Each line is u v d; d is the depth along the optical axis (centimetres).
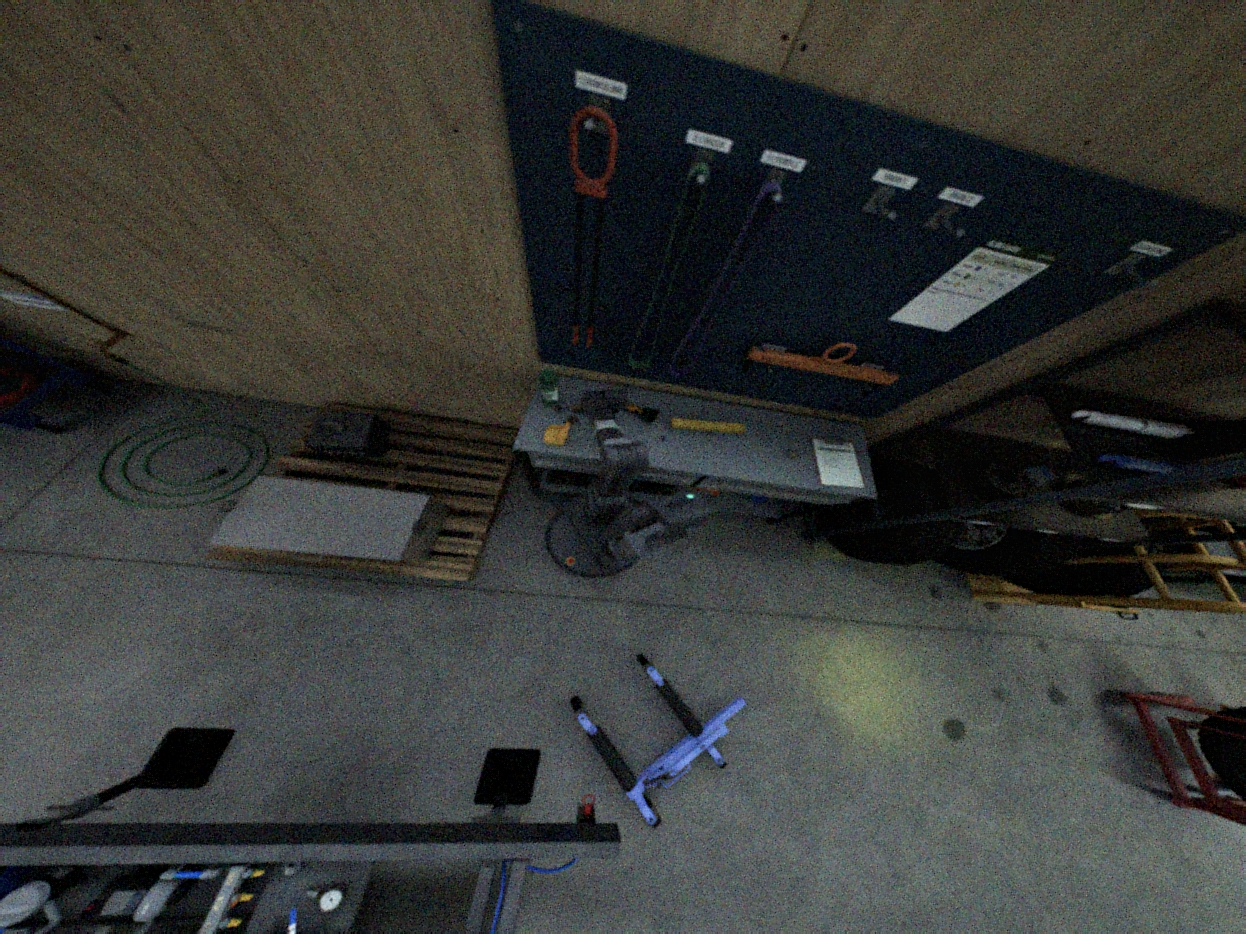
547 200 84.0
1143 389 133.2
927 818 178.0
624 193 80.9
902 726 195.8
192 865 105.9
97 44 65.1
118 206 97.1
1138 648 246.8
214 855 99.1
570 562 180.3
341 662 164.8
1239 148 64.9
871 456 217.6
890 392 147.8
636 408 149.8
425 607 181.0
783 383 148.4
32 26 63.6
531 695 172.0
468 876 141.0
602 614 194.6
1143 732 219.3
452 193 85.5
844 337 119.1
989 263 89.3
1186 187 71.3
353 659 166.1
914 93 61.7
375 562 173.7
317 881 105.1
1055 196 73.9
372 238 99.7
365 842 105.6
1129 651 244.4
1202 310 94.6
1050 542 178.3
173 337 158.2
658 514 65.2
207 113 74.1
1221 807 184.9
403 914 133.6
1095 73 57.6
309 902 103.0
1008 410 155.1
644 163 74.8
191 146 80.6
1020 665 225.1
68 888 99.5
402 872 138.4
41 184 92.9
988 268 90.6
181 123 76.3
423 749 156.0
